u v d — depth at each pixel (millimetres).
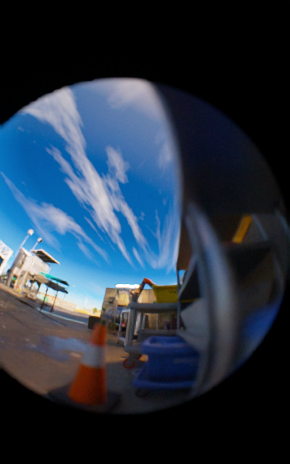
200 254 350
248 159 104
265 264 277
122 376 536
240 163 131
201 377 109
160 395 232
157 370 359
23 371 193
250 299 227
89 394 172
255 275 363
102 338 390
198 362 300
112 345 1610
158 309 975
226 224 546
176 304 935
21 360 294
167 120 126
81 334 1999
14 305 1935
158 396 224
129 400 210
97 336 389
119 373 588
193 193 256
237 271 403
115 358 971
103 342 382
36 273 6491
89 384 216
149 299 5477
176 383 237
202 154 165
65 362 581
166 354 386
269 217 221
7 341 401
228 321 96
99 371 279
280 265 133
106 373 562
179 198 283
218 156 151
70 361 633
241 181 168
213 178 202
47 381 227
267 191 125
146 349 437
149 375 352
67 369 474
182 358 354
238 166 141
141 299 5618
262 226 267
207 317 229
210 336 187
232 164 147
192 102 60
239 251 290
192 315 466
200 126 110
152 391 296
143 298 5620
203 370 125
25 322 1205
